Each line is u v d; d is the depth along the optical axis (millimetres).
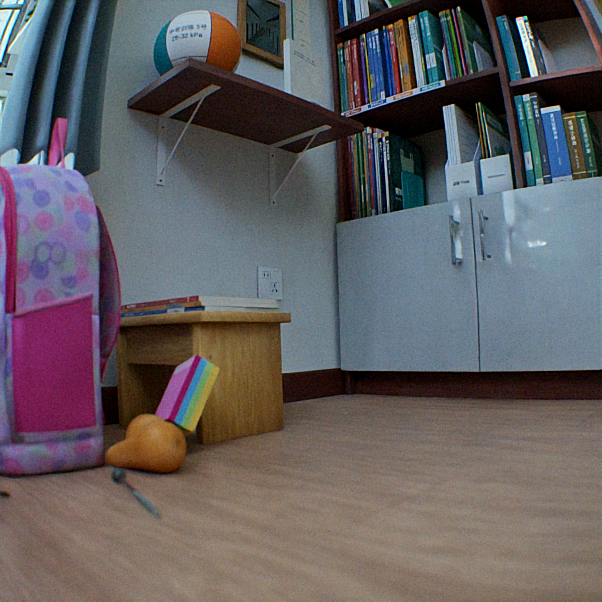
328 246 1650
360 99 1616
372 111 1600
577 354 1138
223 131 1365
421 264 1438
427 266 1425
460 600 298
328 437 928
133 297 1169
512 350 1255
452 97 1478
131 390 1058
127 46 1163
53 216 662
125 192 1164
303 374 1524
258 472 687
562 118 1192
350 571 365
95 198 1109
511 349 1257
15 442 605
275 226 1494
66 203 686
